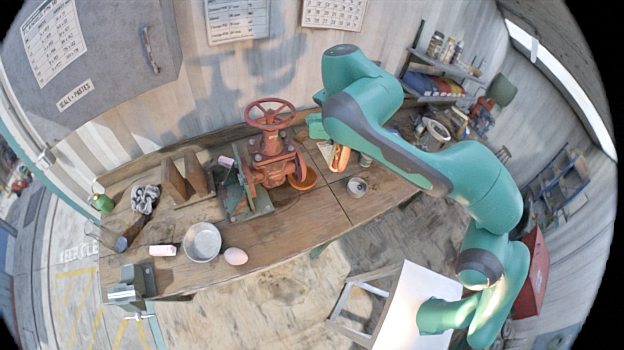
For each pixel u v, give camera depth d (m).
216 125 0.802
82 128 0.426
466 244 0.240
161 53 0.300
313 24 0.574
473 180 0.187
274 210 0.698
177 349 0.855
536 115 1.116
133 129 0.609
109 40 0.189
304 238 0.644
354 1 0.515
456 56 0.788
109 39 0.187
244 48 0.596
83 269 0.959
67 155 0.412
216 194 0.705
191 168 0.568
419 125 1.008
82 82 0.205
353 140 0.278
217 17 0.425
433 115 1.295
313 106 0.977
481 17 0.595
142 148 0.707
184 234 0.605
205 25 0.434
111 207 0.596
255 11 0.459
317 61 0.757
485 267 0.173
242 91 0.755
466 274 0.205
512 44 0.949
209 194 0.693
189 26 0.414
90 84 0.227
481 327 0.199
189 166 0.572
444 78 1.098
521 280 0.130
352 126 0.261
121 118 0.535
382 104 0.265
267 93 0.791
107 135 0.517
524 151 1.585
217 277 0.535
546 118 0.899
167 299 0.836
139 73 0.303
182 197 0.629
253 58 0.646
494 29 0.706
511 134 1.811
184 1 0.333
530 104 1.183
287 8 0.490
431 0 0.543
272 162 0.545
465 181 0.194
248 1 0.418
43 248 0.777
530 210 1.007
